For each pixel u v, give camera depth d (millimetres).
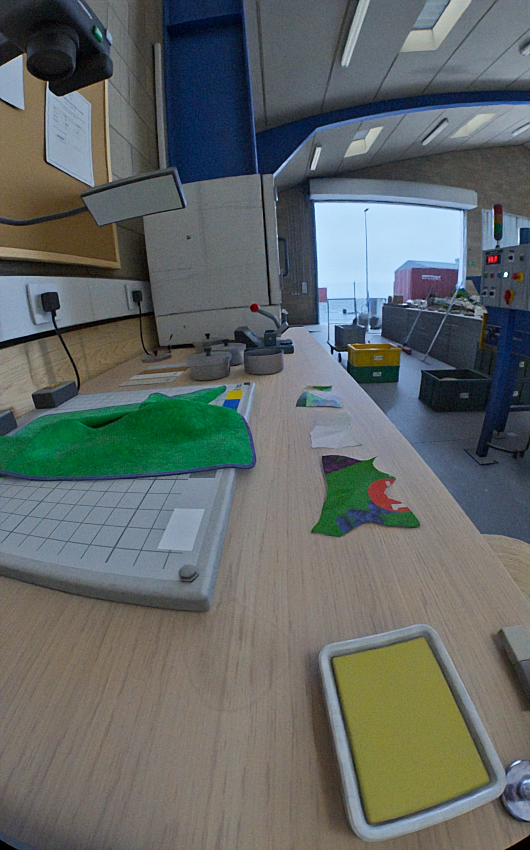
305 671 109
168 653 119
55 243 554
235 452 274
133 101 829
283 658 116
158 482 236
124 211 400
